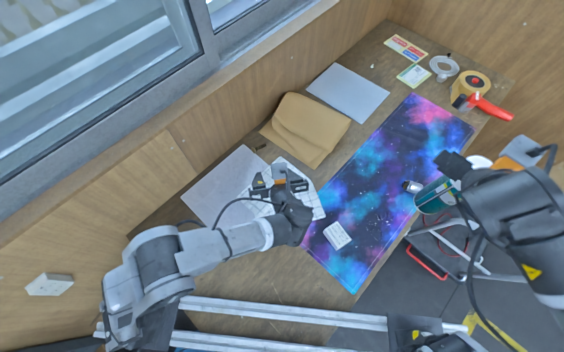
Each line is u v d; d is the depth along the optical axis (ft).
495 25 3.068
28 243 1.737
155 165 2.182
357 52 3.576
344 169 2.747
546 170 0.903
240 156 2.835
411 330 1.960
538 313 4.209
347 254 2.350
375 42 3.664
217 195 2.629
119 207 2.177
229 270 2.308
